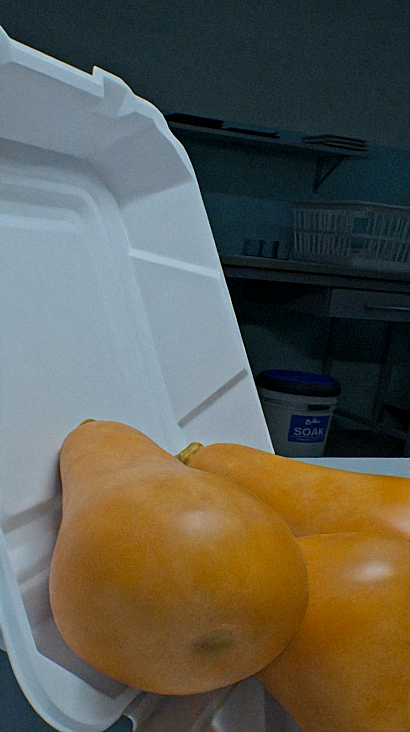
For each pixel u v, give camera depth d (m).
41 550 0.295
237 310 4.067
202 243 0.419
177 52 3.718
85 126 0.364
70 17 3.529
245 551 0.227
